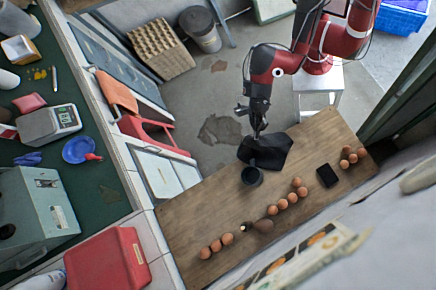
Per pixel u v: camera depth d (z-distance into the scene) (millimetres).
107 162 976
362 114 1935
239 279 598
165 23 1794
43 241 793
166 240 934
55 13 1197
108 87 1102
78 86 1070
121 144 1037
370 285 172
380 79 2023
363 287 175
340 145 1040
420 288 135
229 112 1941
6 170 834
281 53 786
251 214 961
